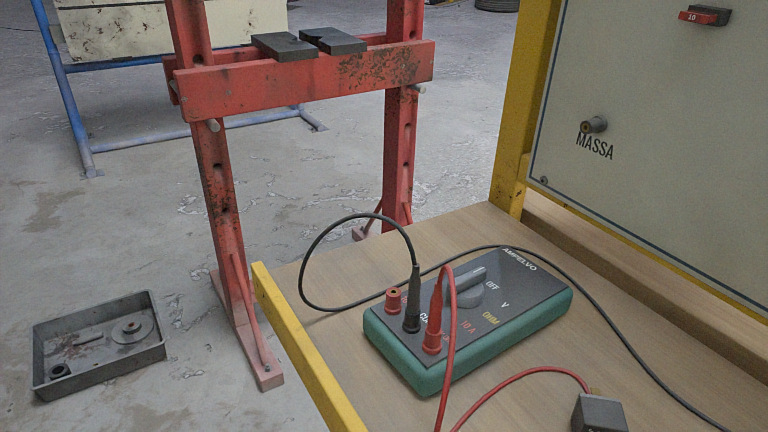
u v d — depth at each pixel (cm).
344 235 183.3
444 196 209.5
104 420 116.3
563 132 46.7
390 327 38.6
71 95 213.4
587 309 45.4
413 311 37.1
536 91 51.5
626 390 37.8
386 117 136.5
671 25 35.7
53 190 207.4
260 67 101.4
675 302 46.5
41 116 277.3
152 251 172.7
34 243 175.4
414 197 208.3
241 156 238.7
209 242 177.9
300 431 114.9
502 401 36.8
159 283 158.3
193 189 210.4
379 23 514.1
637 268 50.8
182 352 134.3
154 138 248.0
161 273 162.6
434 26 506.6
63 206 196.8
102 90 317.1
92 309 139.0
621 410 32.7
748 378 39.0
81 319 138.5
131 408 119.2
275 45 105.1
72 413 117.8
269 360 126.9
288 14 546.2
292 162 234.2
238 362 131.8
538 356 40.5
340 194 209.2
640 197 41.5
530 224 60.3
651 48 37.4
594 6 40.5
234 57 109.2
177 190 209.4
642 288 48.9
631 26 38.3
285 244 177.8
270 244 177.6
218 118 105.5
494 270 44.9
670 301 46.7
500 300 41.5
